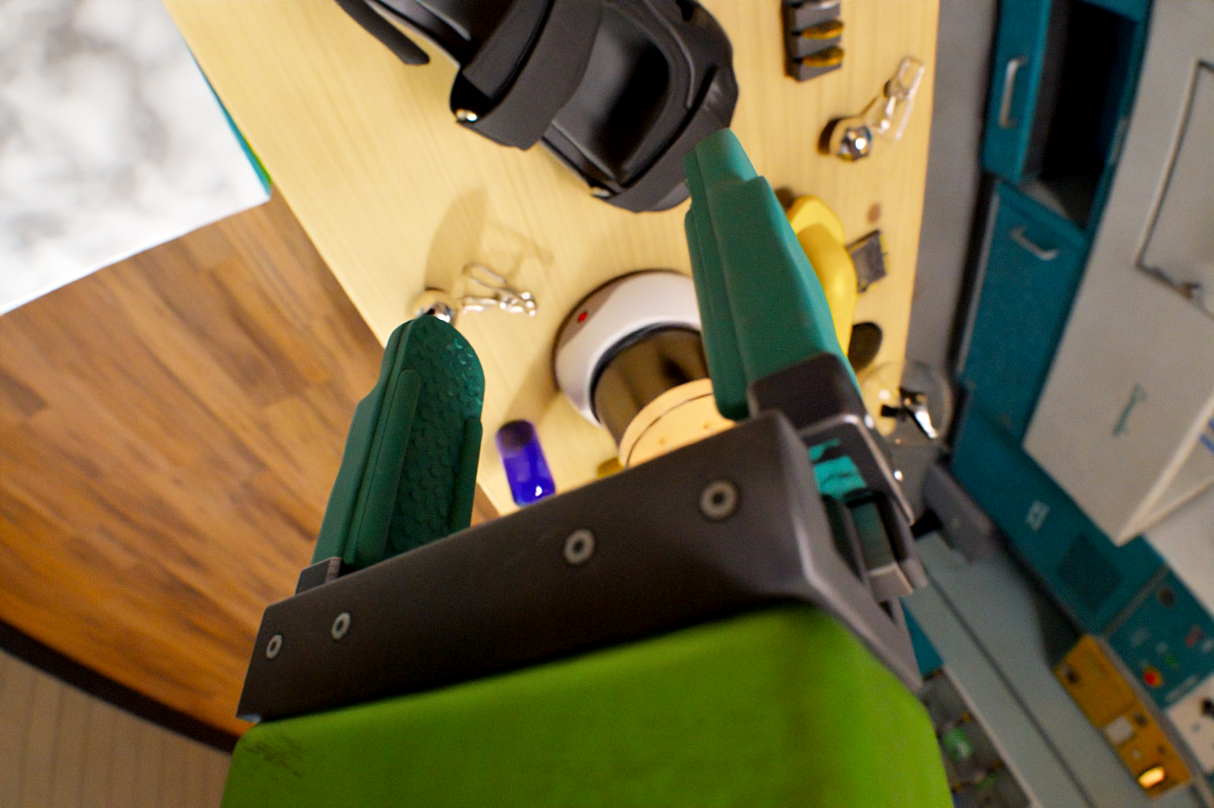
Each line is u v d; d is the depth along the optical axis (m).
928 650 2.443
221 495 1.607
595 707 0.059
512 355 0.471
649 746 0.054
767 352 0.084
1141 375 1.388
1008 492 2.263
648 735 0.055
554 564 0.073
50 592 1.620
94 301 1.173
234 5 0.275
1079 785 2.210
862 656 0.056
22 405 1.250
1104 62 1.377
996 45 1.453
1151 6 0.986
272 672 0.094
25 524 1.447
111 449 1.403
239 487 1.610
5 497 1.376
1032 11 1.268
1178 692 1.699
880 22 0.386
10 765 1.406
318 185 0.346
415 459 0.141
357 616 0.089
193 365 1.343
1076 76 1.382
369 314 0.410
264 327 1.344
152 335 1.264
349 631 0.088
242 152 0.433
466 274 0.414
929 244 1.848
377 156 0.347
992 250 1.751
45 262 0.428
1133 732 2.049
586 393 0.456
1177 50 0.971
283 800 0.076
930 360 2.250
